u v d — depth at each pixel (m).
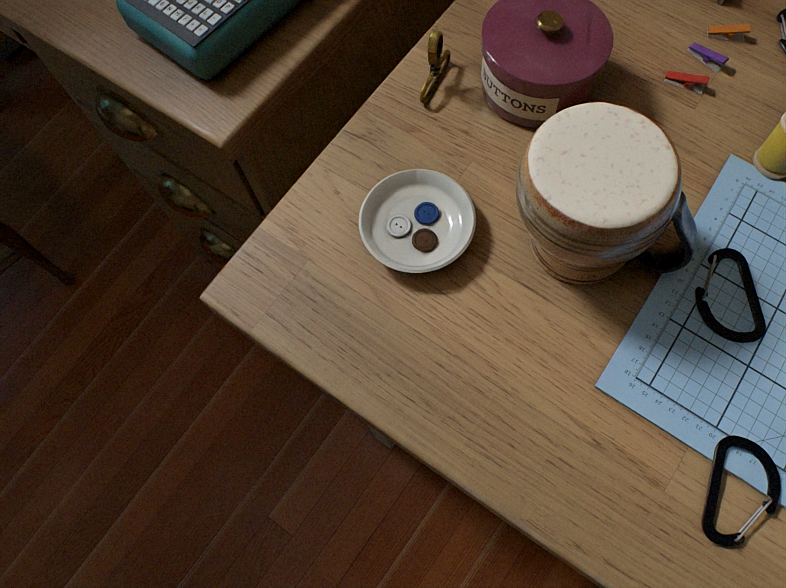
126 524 1.116
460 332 0.432
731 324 0.416
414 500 1.098
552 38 0.442
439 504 1.092
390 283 0.448
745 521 0.374
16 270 1.325
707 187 0.458
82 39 0.539
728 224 0.442
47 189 1.395
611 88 0.496
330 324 0.441
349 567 1.065
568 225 0.350
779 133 0.426
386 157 0.487
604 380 0.409
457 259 0.451
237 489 1.126
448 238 0.449
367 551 1.073
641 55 0.506
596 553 0.374
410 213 0.460
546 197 0.353
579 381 0.413
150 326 1.254
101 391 1.212
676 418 0.396
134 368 1.224
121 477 1.148
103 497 1.137
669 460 0.391
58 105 1.484
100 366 1.231
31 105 1.492
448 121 0.495
